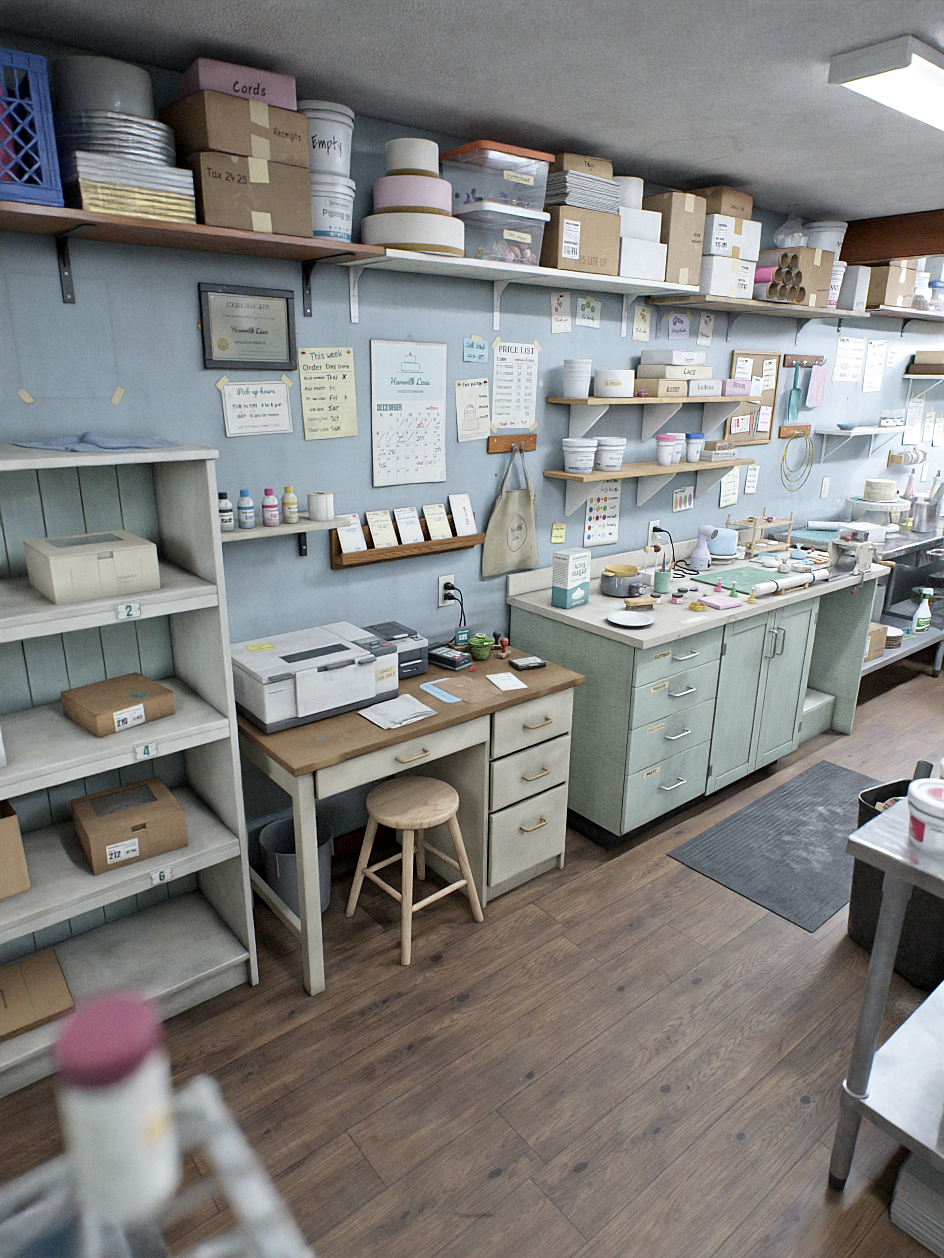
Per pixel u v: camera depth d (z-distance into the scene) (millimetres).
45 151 1649
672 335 3448
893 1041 1850
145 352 2142
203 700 2214
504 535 3063
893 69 1793
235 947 2351
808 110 2252
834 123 2366
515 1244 1680
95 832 2035
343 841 2974
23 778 1814
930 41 1776
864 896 2511
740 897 2799
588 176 2582
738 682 3206
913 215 3659
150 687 2128
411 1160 1854
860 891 2522
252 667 2252
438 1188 1792
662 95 2146
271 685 2201
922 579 5813
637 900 2776
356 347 2527
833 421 4476
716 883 2874
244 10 1669
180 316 2175
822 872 2940
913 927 2365
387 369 2609
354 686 2366
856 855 1531
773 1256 1664
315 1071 2085
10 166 1618
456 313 2731
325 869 2645
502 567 3098
